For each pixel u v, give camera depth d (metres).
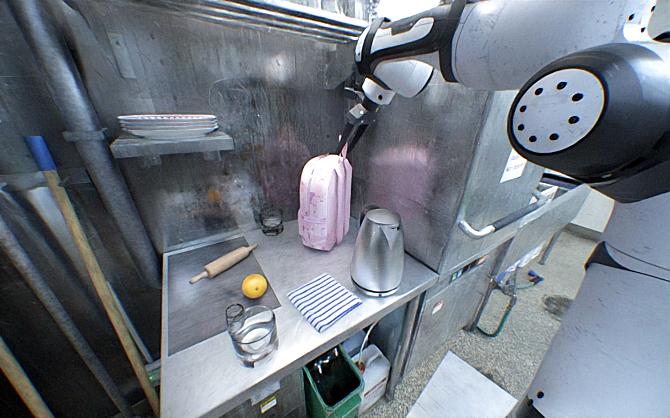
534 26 0.246
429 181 0.710
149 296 0.850
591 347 0.232
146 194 0.724
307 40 0.803
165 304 0.618
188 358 0.494
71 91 0.513
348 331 0.576
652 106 0.163
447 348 1.369
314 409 0.942
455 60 0.332
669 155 0.178
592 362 0.228
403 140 0.756
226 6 0.518
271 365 0.486
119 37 0.565
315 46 0.825
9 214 0.583
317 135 0.967
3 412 0.743
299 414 0.915
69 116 0.525
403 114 0.732
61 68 0.493
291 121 0.884
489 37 0.289
